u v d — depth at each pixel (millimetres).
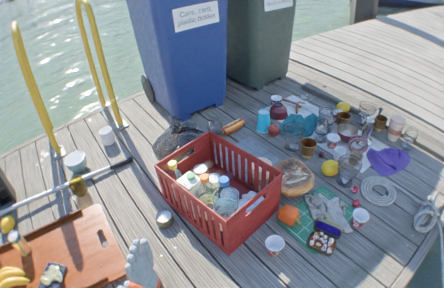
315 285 920
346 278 926
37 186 1354
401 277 888
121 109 1910
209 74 1669
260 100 1903
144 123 1758
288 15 1800
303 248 1045
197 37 1484
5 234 1091
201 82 1666
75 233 1087
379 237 1044
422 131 1514
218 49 1608
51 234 1077
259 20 1662
